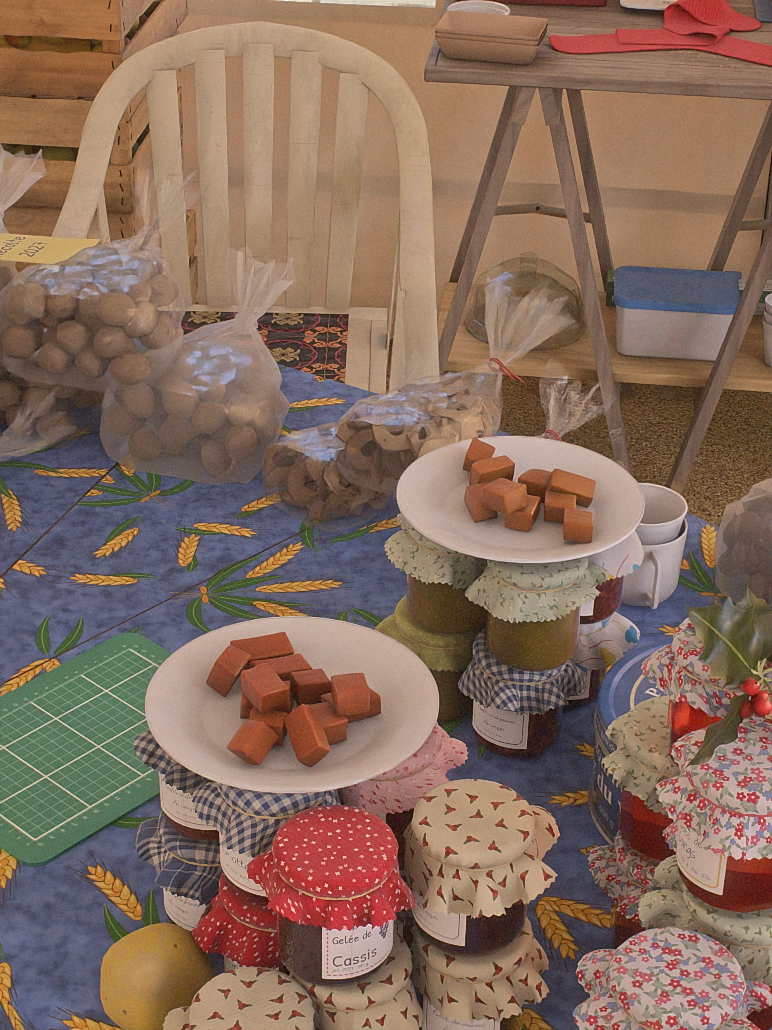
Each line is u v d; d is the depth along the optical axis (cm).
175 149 284.6
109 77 280.7
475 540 136.5
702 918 104.1
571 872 132.7
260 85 282.9
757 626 104.5
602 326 313.9
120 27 299.6
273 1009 109.1
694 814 101.1
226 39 281.1
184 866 121.7
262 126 284.6
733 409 358.7
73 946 125.6
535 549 135.5
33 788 139.1
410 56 353.7
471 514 139.1
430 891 108.6
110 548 168.3
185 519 172.8
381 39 352.7
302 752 113.0
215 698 119.9
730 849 99.0
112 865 132.5
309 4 350.7
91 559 166.7
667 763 115.7
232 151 367.1
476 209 347.2
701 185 360.3
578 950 126.0
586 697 147.7
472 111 357.8
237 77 359.5
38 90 306.3
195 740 115.3
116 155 311.0
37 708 147.5
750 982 101.2
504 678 139.0
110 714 147.0
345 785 110.9
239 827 112.1
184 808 119.6
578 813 138.2
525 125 358.3
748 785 99.6
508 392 363.2
